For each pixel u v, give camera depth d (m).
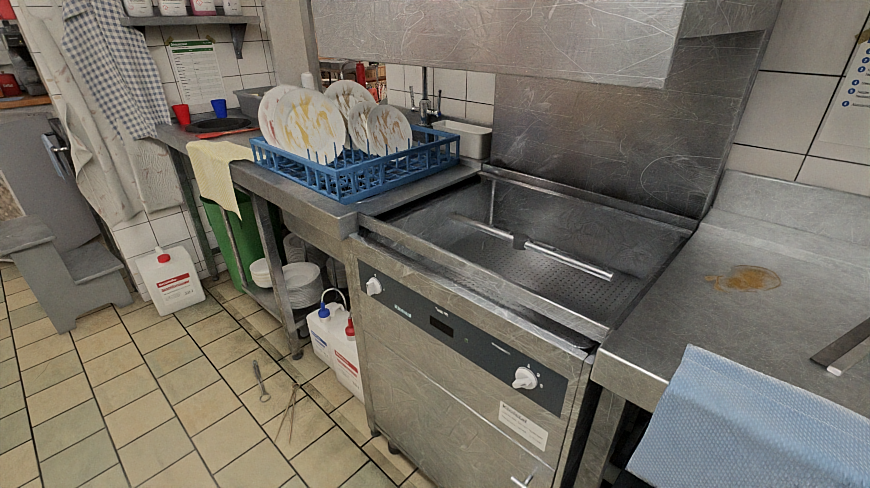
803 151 0.870
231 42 2.077
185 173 2.060
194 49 1.967
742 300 0.718
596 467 0.737
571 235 1.229
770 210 0.934
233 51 2.097
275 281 1.593
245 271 2.168
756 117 0.904
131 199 1.970
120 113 1.804
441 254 0.836
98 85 1.712
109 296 2.088
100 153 1.772
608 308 1.011
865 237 0.837
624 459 1.202
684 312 0.691
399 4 0.611
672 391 0.522
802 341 0.626
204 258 2.302
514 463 0.876
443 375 0.943
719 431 0.500
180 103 2.003
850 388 0.545
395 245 1.111
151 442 1.464
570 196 1.139
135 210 1.985
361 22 0.681
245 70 2.171
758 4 0.624
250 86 2.217
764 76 0.869
